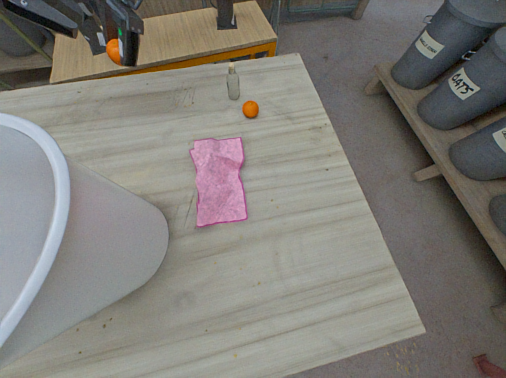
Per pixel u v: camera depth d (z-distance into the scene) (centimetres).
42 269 12.2
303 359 30.8
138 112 50.1
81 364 30.0
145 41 64.5
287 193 42.0
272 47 70.1
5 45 135.1
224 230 38.6
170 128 48.3
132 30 28.0
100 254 18.5
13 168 23.3
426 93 136.9
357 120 156.0
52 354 30.4
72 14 29.5
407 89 138.1
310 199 41.5
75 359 30.2
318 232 38.8
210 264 36.0
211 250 37.0
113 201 22.0
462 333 100.5
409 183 134.4
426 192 131.9
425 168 126.7
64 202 14.0
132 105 51.0
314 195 41.9
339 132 150.8
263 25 69.4
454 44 105.8
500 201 99.5
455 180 109.8
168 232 37.9
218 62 180.5
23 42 139.0
